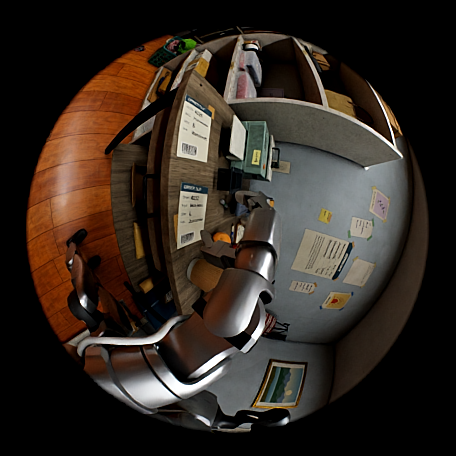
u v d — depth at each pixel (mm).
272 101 236
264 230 114
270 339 1000
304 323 813
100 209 558
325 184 540
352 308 566
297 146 545
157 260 340
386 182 281
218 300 80
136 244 744
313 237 649
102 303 299
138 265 800
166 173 197
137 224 721
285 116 302
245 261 107
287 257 754
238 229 648
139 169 639
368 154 227
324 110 175
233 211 513
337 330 657
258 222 123
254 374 596
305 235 669
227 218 506
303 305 781
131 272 737
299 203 640
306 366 540
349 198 485
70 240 321
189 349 54
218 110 247
